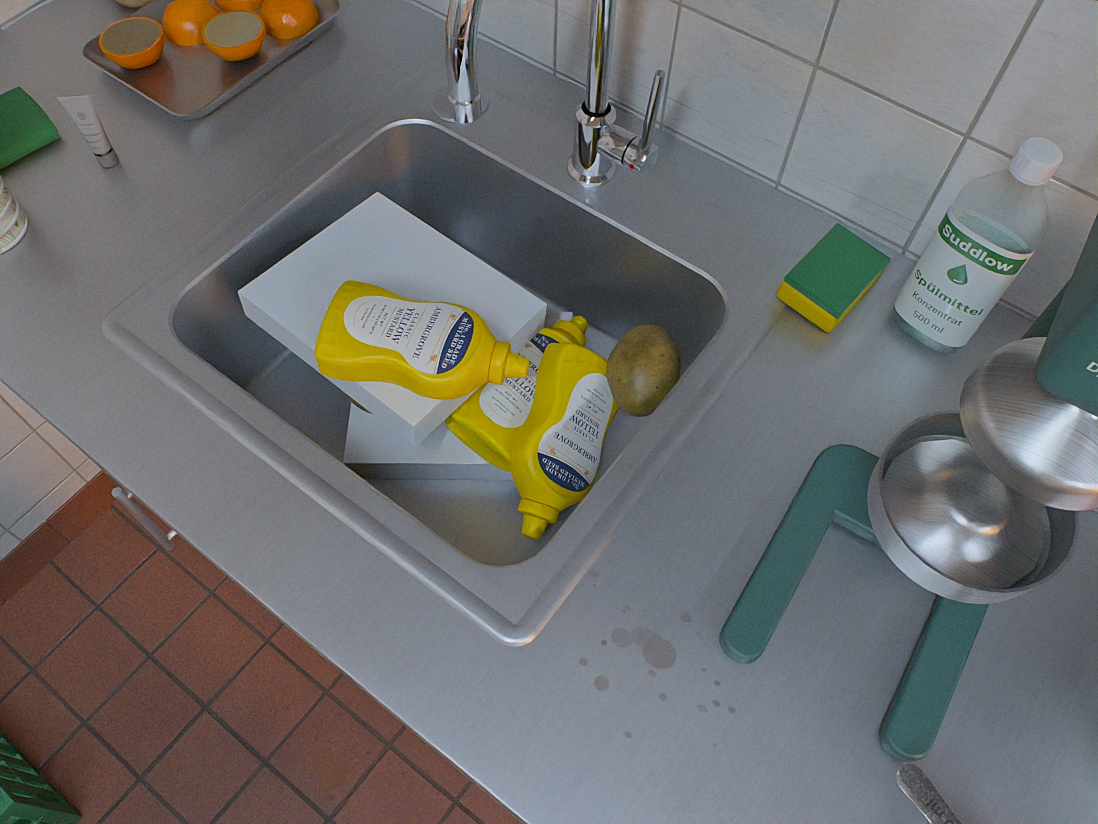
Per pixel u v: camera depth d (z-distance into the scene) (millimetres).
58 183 909
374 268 888
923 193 817
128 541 1658
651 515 726
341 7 1027
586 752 630
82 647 1553
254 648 1558
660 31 874
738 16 805
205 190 906
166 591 1609
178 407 772
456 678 655
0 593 1567
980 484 496
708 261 863
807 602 689
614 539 714
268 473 740
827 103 813
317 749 1473
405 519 718
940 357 812
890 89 762
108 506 1689
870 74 764
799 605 688
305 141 945
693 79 892
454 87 640
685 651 668
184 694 1515
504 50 1037
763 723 642
